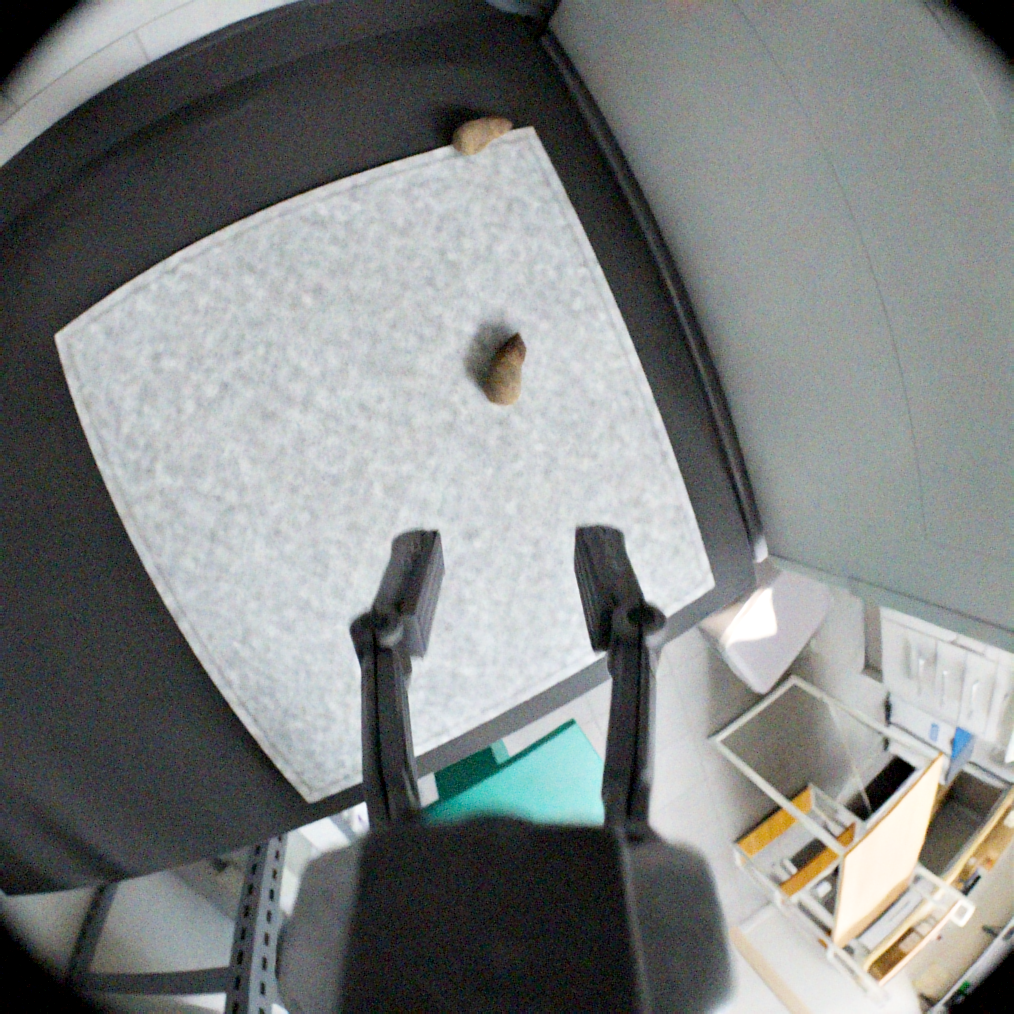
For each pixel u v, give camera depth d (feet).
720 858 5.986
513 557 1.218
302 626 1.099
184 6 0.516
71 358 0.848
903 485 0.832
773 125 0.686
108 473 0.920
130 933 1.452
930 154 0.447
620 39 0.845
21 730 0.890
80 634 0.945
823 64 0.502
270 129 0.909
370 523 1.114
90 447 0.908
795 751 5.987
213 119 0.857
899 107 0.440
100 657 0.967
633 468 1.274
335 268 1.007
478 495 1.173
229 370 0.976
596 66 0.977
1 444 0.816
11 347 0.789
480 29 0.991
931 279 0.577
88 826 0.975
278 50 0.812
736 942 6.315
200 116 0.844
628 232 1.196
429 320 1.086
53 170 0.686
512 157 1.072
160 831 1.053
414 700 1.200
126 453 0.929
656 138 0.981
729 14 0.574
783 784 6.061
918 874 4.633
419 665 1.191
